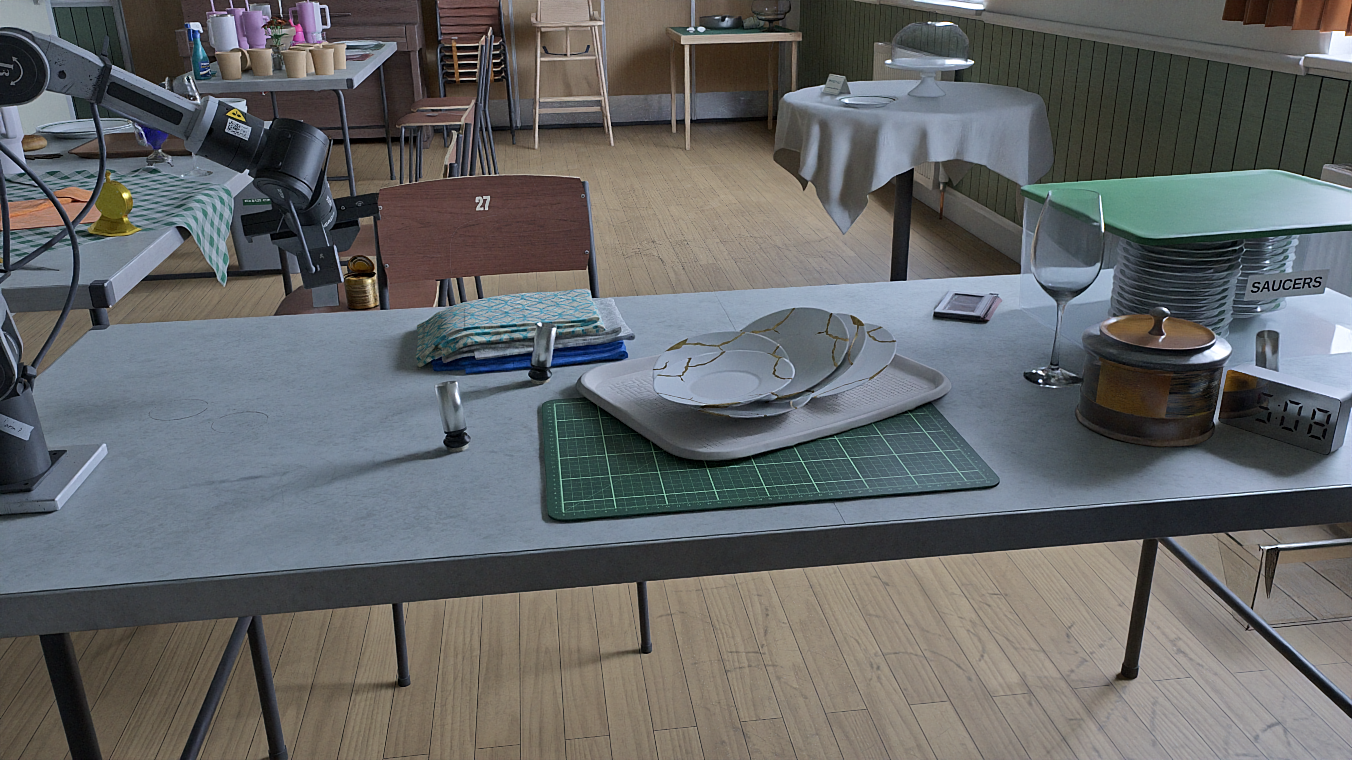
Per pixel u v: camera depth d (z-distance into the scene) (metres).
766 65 8.041
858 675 2.026
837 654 2.086
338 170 6.668
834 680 2.013
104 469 1.173
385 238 2.155
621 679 2.026
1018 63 4.459
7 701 2.003
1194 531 1.087
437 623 2.204
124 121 3.352
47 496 1.087
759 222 5.273
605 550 1.008
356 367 1.443
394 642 2.147
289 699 1.991
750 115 8.158
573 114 7.987
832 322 1.315
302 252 1.161
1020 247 4.511
